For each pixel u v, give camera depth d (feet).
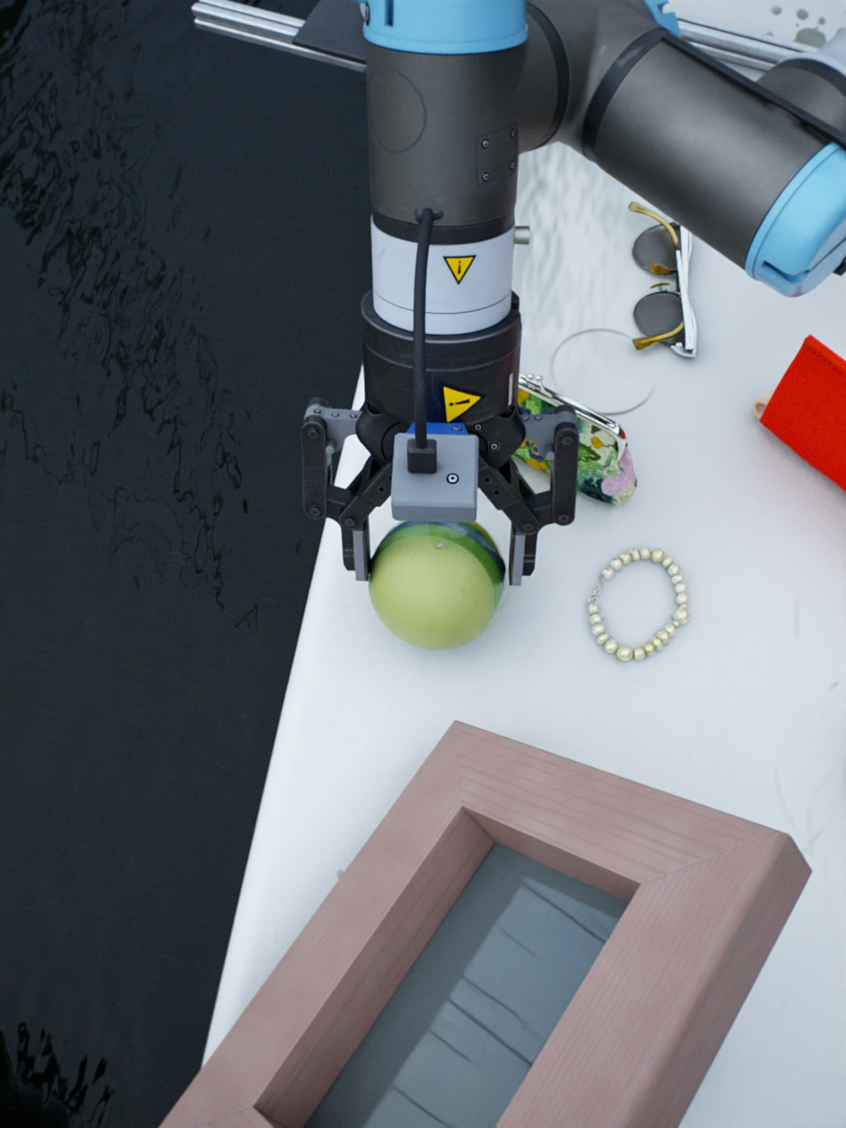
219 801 7.283
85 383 8.890
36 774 7.342
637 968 1.318
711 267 2.471
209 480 8.471
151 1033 6.594
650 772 1.910
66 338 9.108
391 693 1.971
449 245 1.398
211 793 7.307
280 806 1.873
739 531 2.144
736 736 1.944
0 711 7.548
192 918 6.921
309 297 9.363
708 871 1.363
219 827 7.200
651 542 2.129
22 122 10.348
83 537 8.212
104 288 9.373
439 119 1.291
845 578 2.099
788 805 1.887
